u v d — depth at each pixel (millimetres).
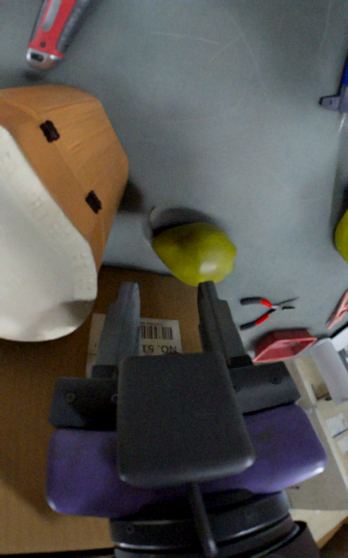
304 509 1260
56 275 77
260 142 181
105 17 67
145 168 168
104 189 104
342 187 244
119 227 201
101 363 79
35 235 61
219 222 235
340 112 172
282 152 194
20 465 61
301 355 712
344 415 2630
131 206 190
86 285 88
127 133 141
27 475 60
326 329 591
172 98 133
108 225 114
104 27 72
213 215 227
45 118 55
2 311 76
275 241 281
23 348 119
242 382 78
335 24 103
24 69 66
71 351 144
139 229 211
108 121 126
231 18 94
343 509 990
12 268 64
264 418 66
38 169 52
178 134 156
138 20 78
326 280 390
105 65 95
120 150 142
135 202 188
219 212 226
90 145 95
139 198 187
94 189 93
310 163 210
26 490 52
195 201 208
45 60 64
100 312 185
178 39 99
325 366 548
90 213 85
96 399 58
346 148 204
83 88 101
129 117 133
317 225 280
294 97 155
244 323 417
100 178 102
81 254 76
